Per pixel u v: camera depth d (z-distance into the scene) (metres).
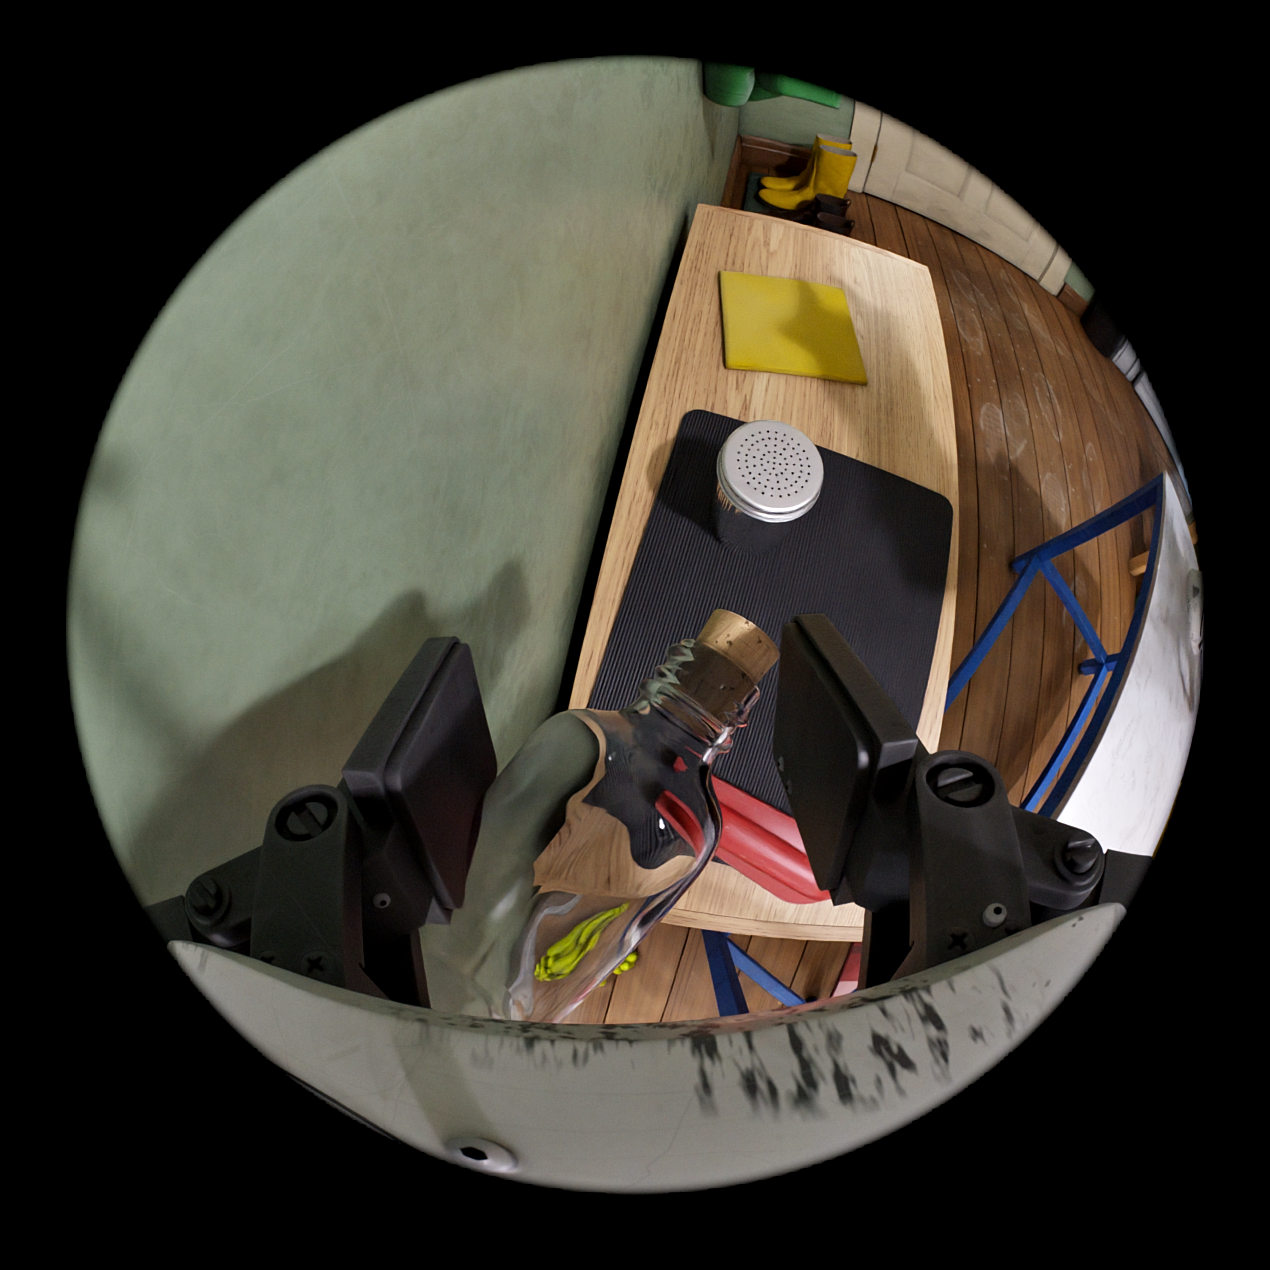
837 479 0.456
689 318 0.495
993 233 1.182
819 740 0.073
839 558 0.444
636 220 0.325
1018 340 1.223
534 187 0.153
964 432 1.165
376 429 0.123
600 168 0.210
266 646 0.098
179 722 0.070
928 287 0.502
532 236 0.172
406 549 0.158
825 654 0.075
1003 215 1.003
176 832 0.065
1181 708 0.373
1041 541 1.109
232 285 0.052
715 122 0.592
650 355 0.570
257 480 0.084
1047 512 1.122
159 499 0.057
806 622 0.086
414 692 0.072
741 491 0.339
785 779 0.092
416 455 0.149
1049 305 1.268
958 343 1.216
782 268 0.506
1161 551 0.413
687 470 0.461
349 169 0.060
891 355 0.482
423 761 0.066
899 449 0.463
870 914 0.059
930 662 0.426
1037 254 1.096
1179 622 0.394
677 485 0.459
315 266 0.074
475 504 0.205
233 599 0.084
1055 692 1.045
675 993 0.978
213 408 0.064
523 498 0.263
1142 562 0.996
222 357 0.060
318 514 0.108
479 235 0.134
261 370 0.073
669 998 0.976
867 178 1.258
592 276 0.269
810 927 0.396
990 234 1.202
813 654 0.078
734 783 0.417
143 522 0.053
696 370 0.483
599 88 0.145
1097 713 0.425
